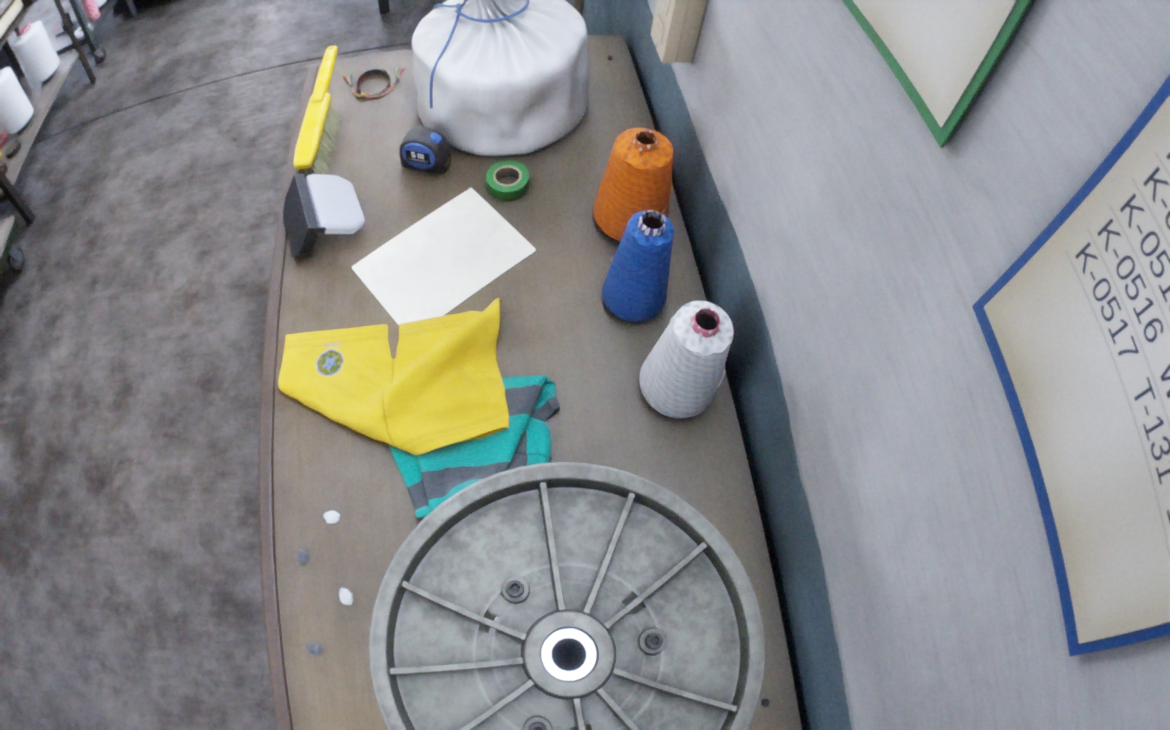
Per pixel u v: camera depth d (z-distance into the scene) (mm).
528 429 765
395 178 927
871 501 517
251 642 1319
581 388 806
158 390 1565
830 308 562
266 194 1881
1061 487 281
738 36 656
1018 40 269
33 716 1077
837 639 584
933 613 422
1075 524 268
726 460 781
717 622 479
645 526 509
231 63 2176
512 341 826
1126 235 219
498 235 892
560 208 923
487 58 835
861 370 520
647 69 1040
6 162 1645
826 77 496
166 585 1342
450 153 955
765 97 623
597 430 785
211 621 1324
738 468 778
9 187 1589
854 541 549
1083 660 258
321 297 831
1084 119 238
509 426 754
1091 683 247
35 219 1790
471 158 953
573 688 436
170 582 1347
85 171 1900
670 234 725
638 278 765
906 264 435
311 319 816
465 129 920
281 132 2004
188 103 2066
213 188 1882
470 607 470
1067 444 276
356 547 697
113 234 1779
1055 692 277
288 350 791
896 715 465
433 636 457
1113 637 229
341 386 774
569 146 978
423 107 941
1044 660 293
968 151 342
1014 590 330
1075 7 217
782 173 618
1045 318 288
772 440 728
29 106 1697
